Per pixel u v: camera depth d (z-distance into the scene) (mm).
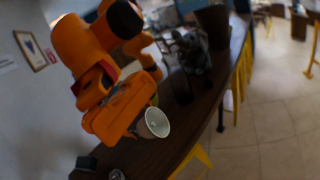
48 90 635
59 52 152
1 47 185
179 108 467
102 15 199
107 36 216
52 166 312
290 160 535
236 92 968
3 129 140
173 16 6650
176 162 315
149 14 11870
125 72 4123
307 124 600
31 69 491
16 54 337
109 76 191
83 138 763
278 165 603
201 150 615
